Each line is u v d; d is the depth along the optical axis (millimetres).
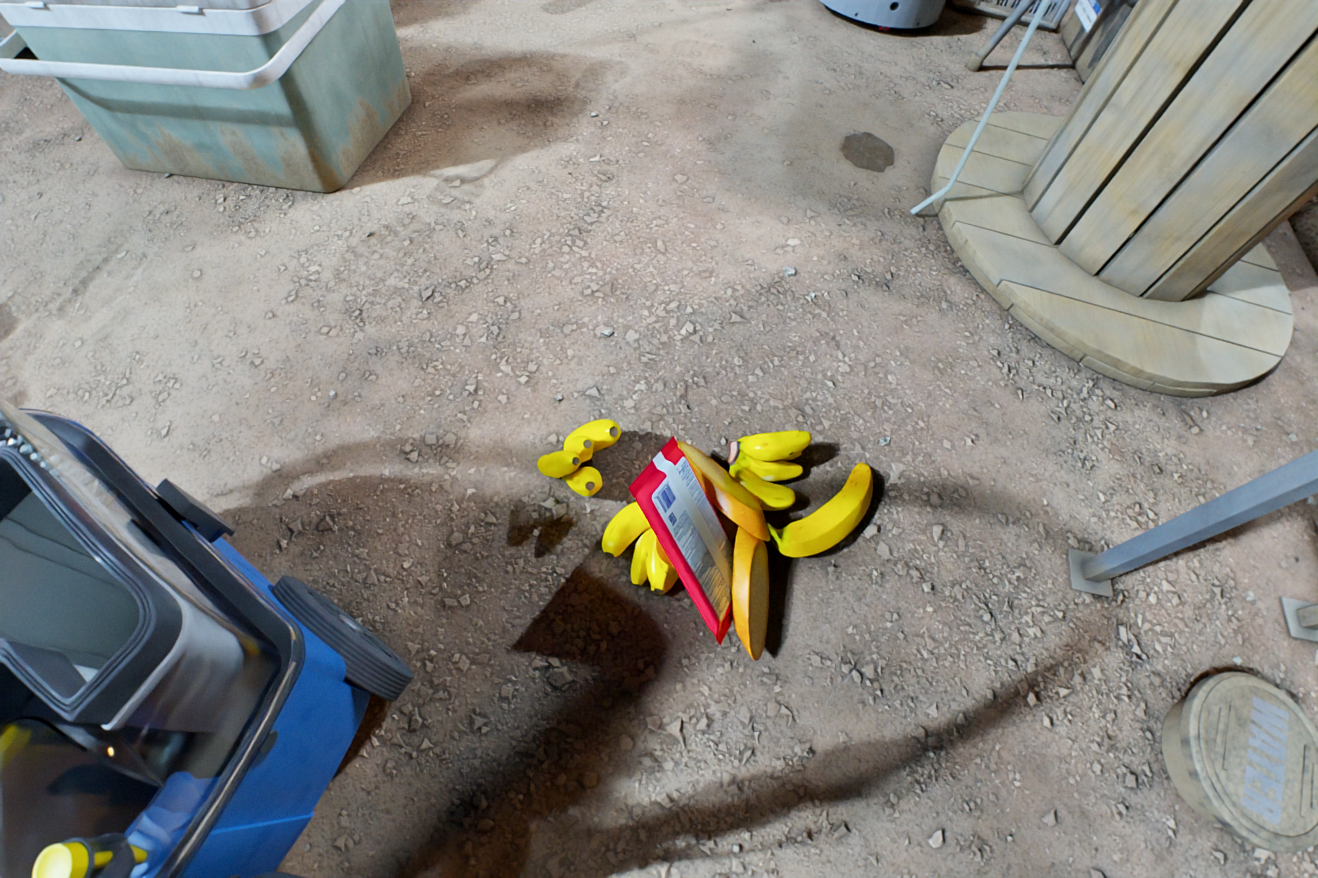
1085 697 613
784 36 1318
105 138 973
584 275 901
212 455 738
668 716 605
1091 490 745
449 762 576
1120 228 818
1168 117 690
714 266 918
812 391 809
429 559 682
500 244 933
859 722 603
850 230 974
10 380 789
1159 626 653
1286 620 652
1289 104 589
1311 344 901
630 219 966
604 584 675
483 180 1012
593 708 608
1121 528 718
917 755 586
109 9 730
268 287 885
